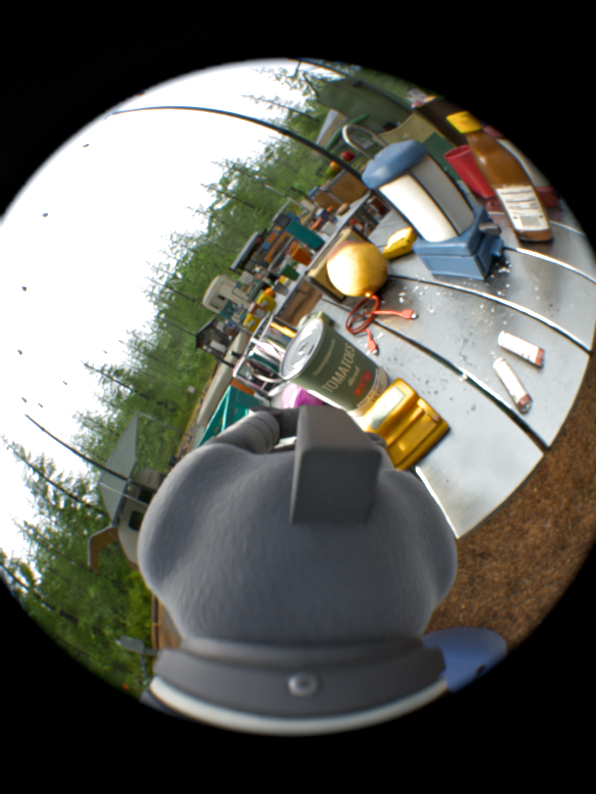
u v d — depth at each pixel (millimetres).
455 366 166
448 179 87
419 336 220
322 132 2749
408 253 290
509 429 99
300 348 225
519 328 103
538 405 78
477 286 154
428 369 195
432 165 77
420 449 159
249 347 428
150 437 21742
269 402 561
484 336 140
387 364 254
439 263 190
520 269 95
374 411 208
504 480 88
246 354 413
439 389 175
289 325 373
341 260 284
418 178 96
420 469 160
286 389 348
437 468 146
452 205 105
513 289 108
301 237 799
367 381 220
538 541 175
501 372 110
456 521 108
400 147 72
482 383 133
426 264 215
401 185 114
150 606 4299
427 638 237
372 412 210
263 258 3099
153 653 882
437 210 120
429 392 184
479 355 142
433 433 154
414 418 172
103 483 2410
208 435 688
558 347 61
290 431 145
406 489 56
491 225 90
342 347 204
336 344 200
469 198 156
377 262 269
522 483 74
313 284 415
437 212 122
